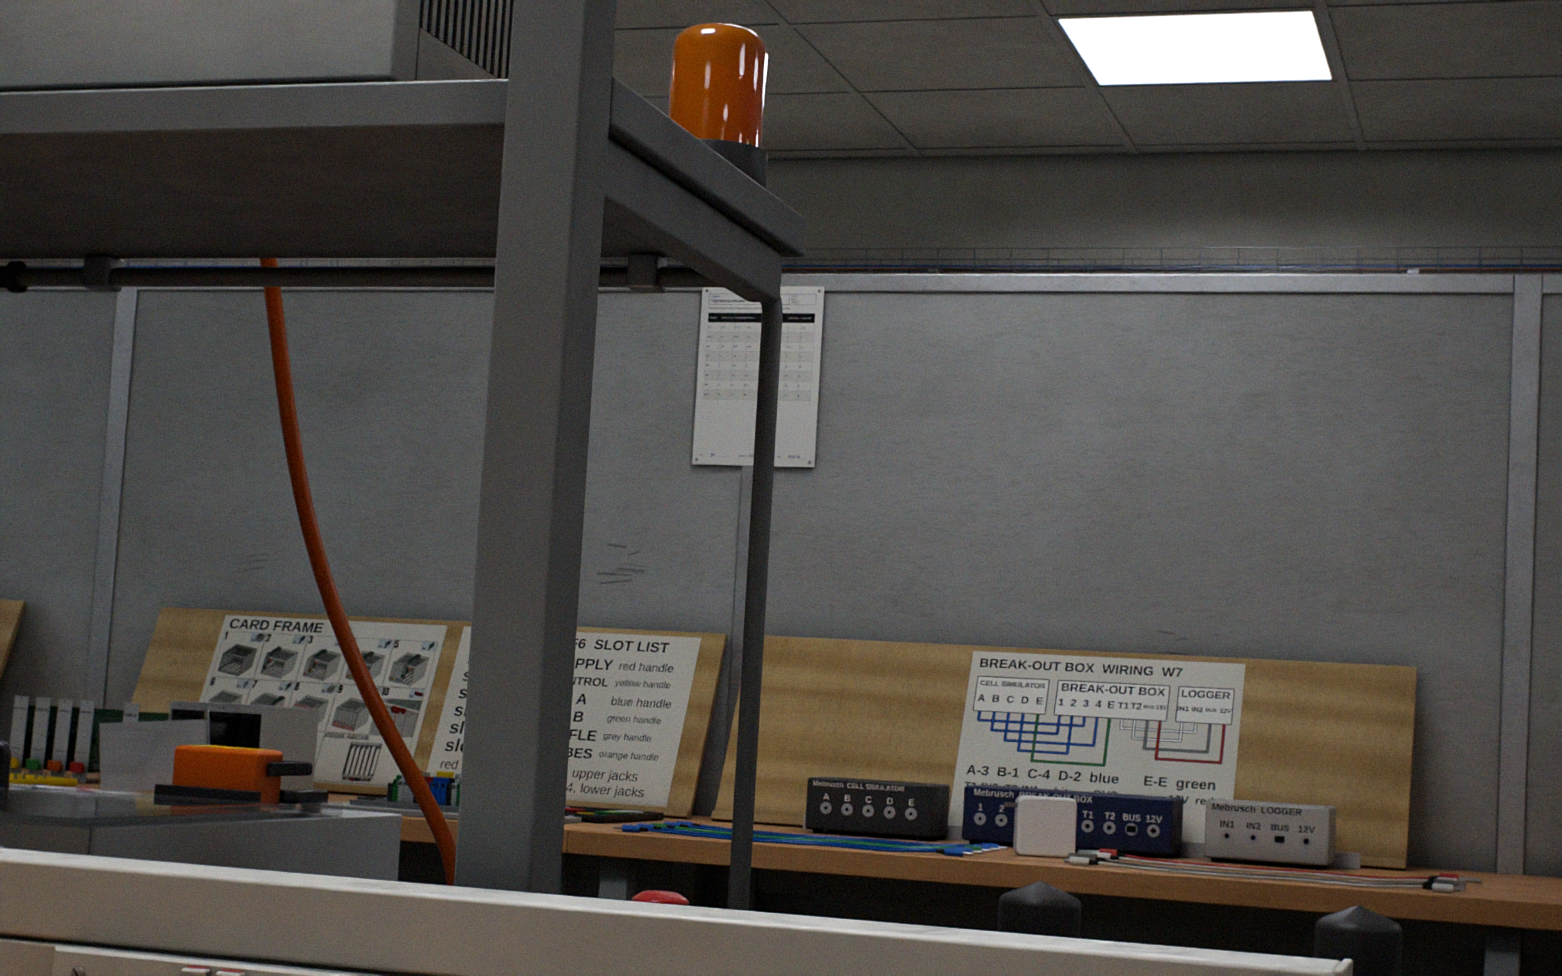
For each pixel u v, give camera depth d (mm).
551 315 1028
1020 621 3852
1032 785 3693
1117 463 3830
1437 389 3694
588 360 1050
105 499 4367
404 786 3512
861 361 3972
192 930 958
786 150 6849
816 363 3987
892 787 3556
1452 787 3632
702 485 4034
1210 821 3415
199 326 4348
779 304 1343
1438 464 3683
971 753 3745
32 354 4447
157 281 1461
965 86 6053
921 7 5406
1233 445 3778
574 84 1035
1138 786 3649
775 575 3981
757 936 889
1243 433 3776
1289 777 3597
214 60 1159
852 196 6890
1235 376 3788
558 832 1034
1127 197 6653
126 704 3822
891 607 3917
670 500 4048
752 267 1288
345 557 4217
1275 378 3769
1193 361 3810
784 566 3977
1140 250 6628
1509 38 5383
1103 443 3840
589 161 1044
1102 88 5987
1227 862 3432
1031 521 3862
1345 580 3708
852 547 3946
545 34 1041
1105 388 3847
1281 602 3733
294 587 4241
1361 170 6471
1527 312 3662
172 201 1295
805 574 3965
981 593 3875
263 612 4217
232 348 4324
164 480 4339
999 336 3907
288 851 1617
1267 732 3641
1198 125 6302
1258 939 3695
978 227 6771
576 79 1035
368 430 4228
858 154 6845
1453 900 2936
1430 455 3688
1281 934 3610
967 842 3579
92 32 1181
